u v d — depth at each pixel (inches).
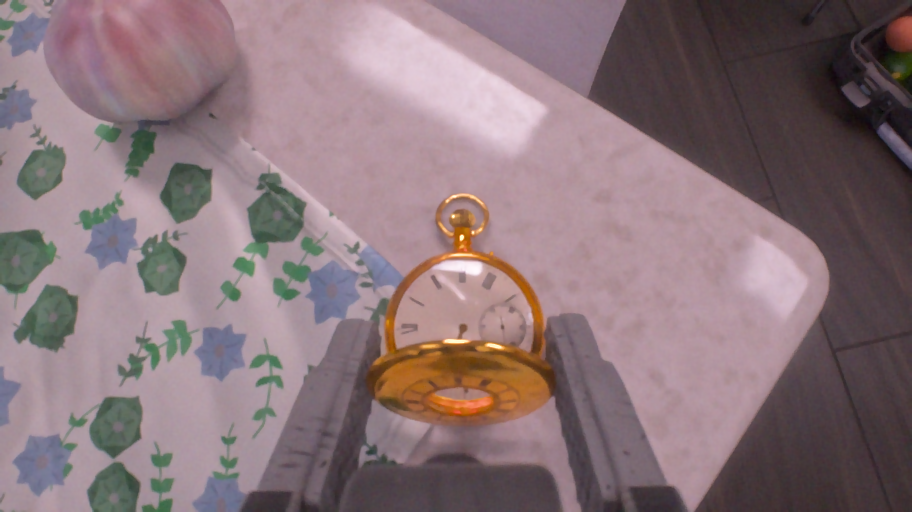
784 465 31.80
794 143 36.37
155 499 5.67
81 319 6.23
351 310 5.96
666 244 5.83
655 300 5.71
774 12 38.81
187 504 5.63
